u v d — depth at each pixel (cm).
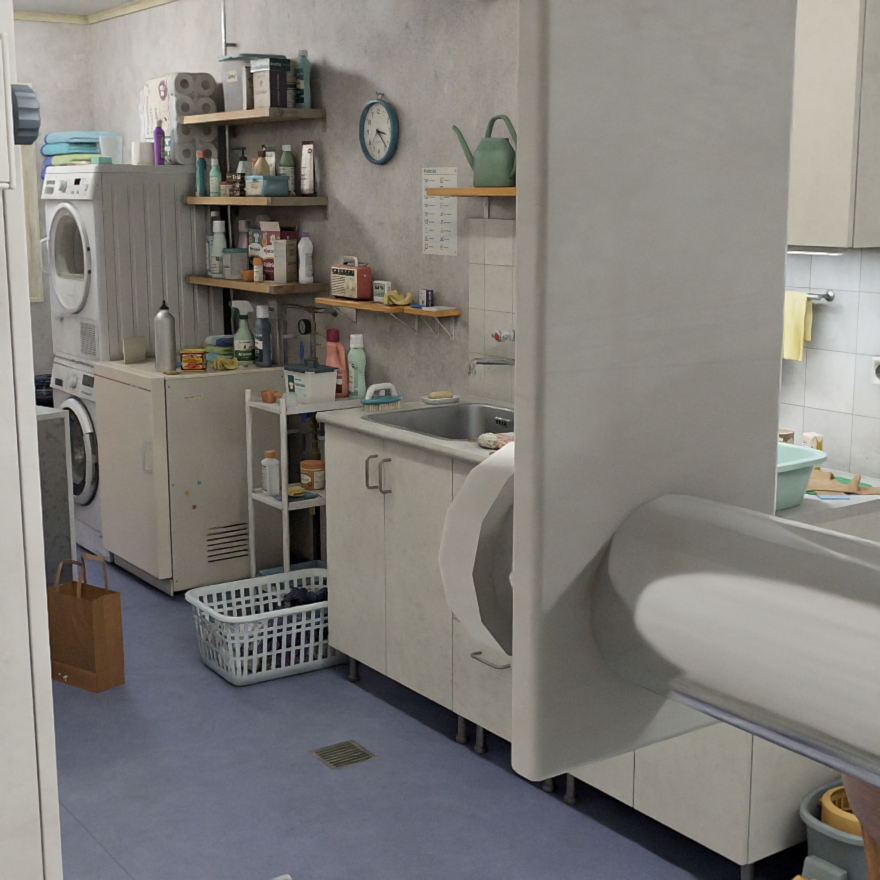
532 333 11.7
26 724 127.7
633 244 12.1
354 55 498.4
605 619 12.3
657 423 12.6
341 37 504.5
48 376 673.0
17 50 685.9
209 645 449.5
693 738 306.1
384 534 406.7
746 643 10.9
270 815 349.1
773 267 13.2
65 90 702.9
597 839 335.8
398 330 493.9
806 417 342.0
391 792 362.2
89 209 557.9
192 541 534.5
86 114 711.1
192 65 609.9
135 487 538.9
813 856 291.1
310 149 522.2
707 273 12.7
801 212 296.2
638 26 11.7
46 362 718.6
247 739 397.3
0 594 124.4
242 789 364.3
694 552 11.7
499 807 353.3
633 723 13.0
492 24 430.1
